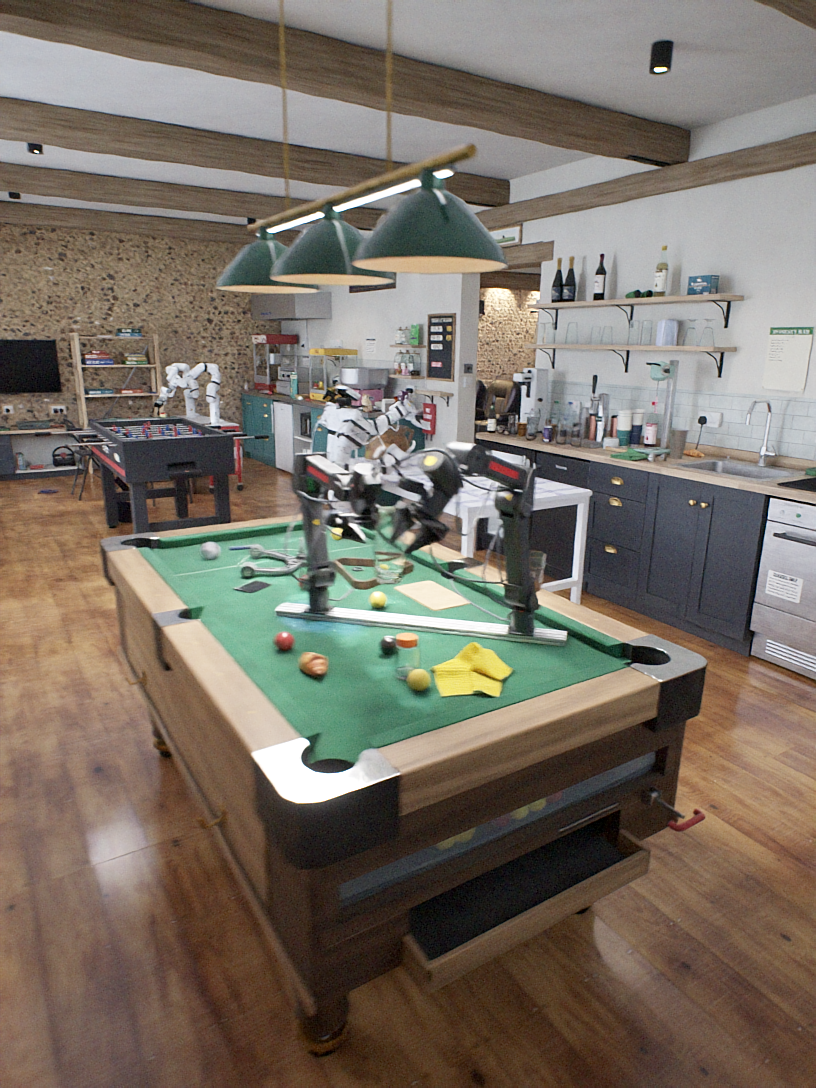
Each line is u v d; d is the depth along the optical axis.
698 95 3.562
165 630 1.836
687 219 4.218
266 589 2.265
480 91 3.343
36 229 7.880
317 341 8.718
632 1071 1.573
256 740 1.335
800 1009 1.725
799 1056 1.611
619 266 4.687
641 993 1.763
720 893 2.088
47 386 8.184
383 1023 1.676
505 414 9.588
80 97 3.712
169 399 9.078
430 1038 1.641
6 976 1.786
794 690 3.331
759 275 3.893
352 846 1.218
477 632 1.911
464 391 6.434
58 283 8.118
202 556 2.601
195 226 7.436
